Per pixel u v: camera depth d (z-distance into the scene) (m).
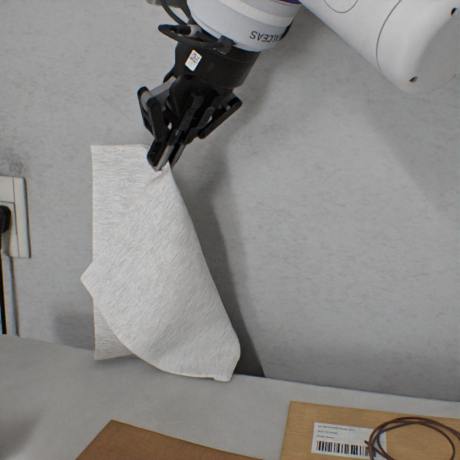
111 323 0.727
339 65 0.721
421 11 0.411
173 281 0.715
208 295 0.756
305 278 0.820
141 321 0.720
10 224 0.872
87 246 0.870
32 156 0.841
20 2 0.771
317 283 0.818
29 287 0.915
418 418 0.674
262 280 0.833
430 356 0.821
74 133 0.817
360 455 0.620
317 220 0.790
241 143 0.776
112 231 0.737
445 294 0.787
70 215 0.859
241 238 0.819
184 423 0.667
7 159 0.851
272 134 0.765
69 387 0.715
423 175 0.743
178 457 0.609
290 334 0.852
